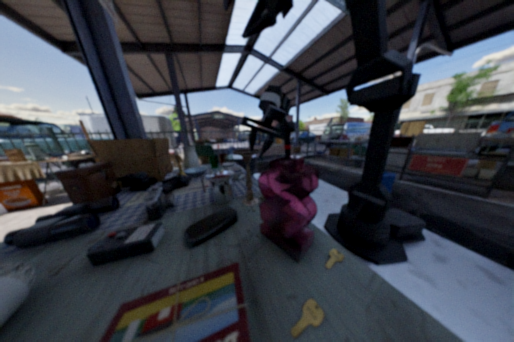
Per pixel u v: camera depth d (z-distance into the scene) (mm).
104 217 392
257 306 174
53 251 275
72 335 153
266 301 179
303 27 4876
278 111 284
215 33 5010
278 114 288
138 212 413
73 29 1097
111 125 1363
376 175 328
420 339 141
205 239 283
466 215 1410
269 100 348
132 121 1451
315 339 144
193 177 766
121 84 1343
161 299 161
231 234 305
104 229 338
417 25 3512
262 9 245
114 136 1381
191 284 176
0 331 159
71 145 3284
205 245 276
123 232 265
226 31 5020
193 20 4232
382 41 208
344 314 163
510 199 1692
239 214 383
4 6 2765
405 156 2362
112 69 1290
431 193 1933
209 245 276
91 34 1181
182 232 317
